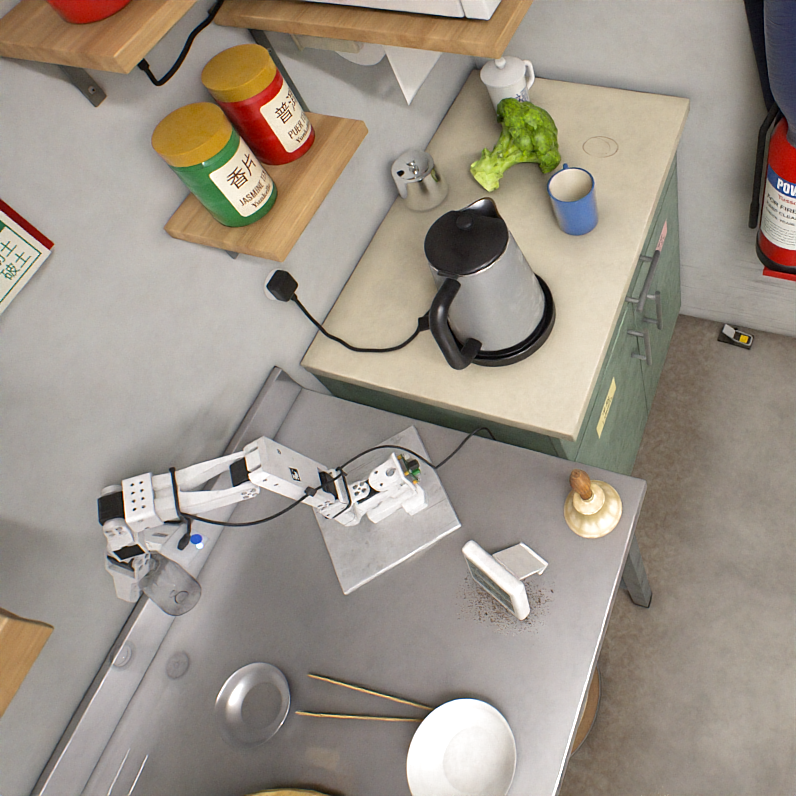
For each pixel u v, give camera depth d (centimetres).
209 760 85.5
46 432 74.3
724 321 212.2
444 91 141.8
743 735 154.8
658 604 171.4
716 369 204.7
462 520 100.1
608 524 97.2
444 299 93.7
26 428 72.1
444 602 94.2
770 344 207.7
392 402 117.6
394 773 83.5
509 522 99.4
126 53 57.8
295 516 102.2
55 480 76.3
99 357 79.1
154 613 91.5
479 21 77.8
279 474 79.8
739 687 160.1
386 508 98.8
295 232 82.9
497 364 110.0
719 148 152.4
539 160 125.7
